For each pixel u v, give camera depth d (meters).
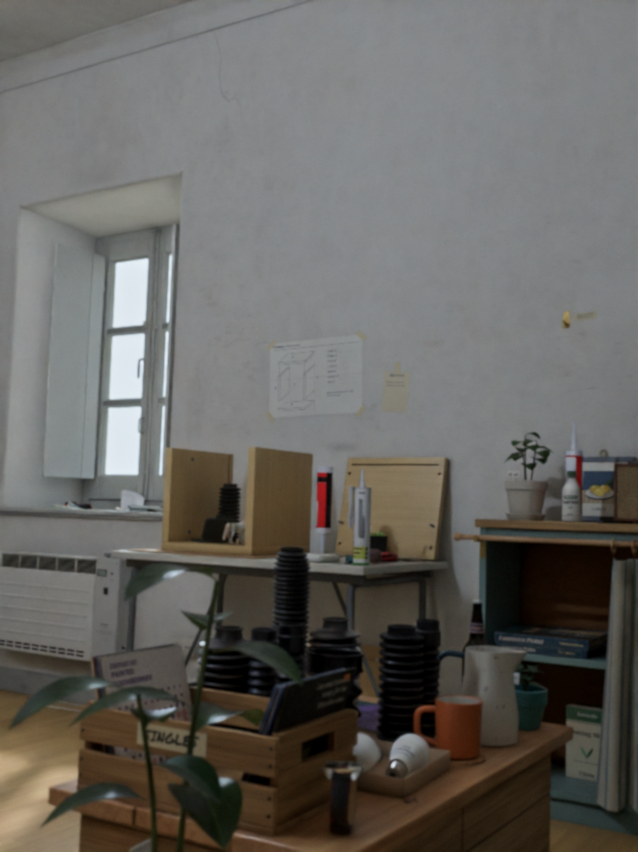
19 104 4.734
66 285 4.709
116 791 0.993
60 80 4.594
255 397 3.819
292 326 3.758
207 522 3.332
